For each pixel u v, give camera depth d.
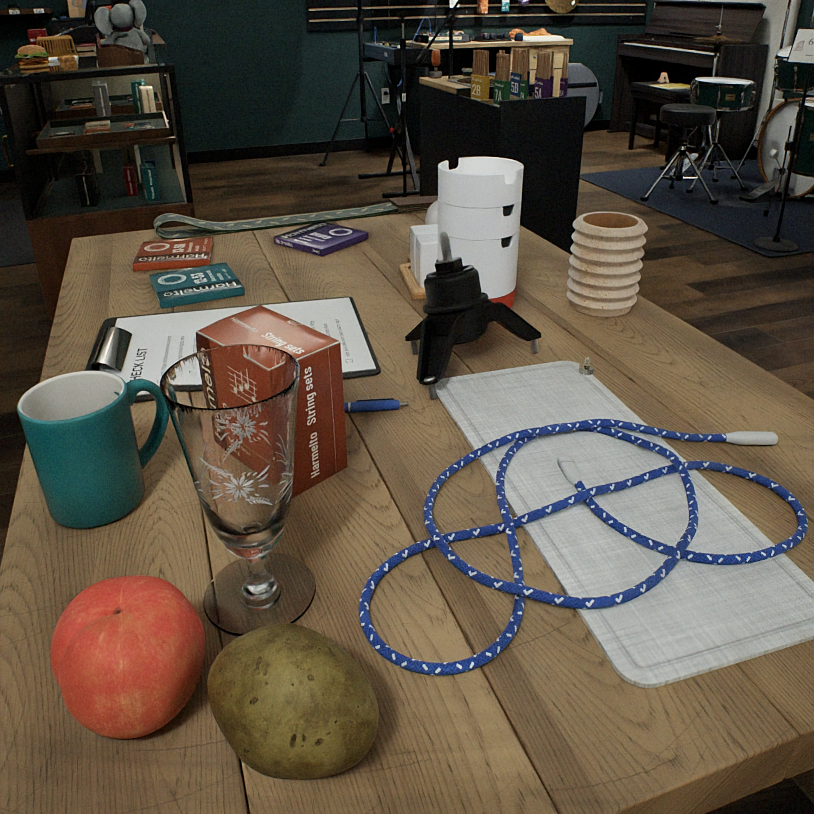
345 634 0.465
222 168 5.548
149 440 0.613
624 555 0.519
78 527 0.556
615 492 0.584
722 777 0.383
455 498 0.586
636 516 0.557
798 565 0.510
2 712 0.415
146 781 0.378
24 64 2.554
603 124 6.722
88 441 0.526
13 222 4.338
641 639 0.452
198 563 0.525
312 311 0.923
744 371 0.770
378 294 0.983
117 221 2.709
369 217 1.316
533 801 0.365
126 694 0.365
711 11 5.616
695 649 0.443
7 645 0.459
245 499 0.421
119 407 0.541
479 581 0.493
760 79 5.349
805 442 0.648
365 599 0.481
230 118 5.671
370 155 5.892
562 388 0.736
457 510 0.573
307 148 5.946
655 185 4.469
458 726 0.405
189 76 5.449
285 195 4.788
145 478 0.618
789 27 5.109
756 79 5.338
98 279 1.052
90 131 2.722
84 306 0.962
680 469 0.590
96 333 0.885
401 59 4.074
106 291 1.009
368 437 0.668
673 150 5.894
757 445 0.646
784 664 0.435
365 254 1.135
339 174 5.306
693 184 4.647
